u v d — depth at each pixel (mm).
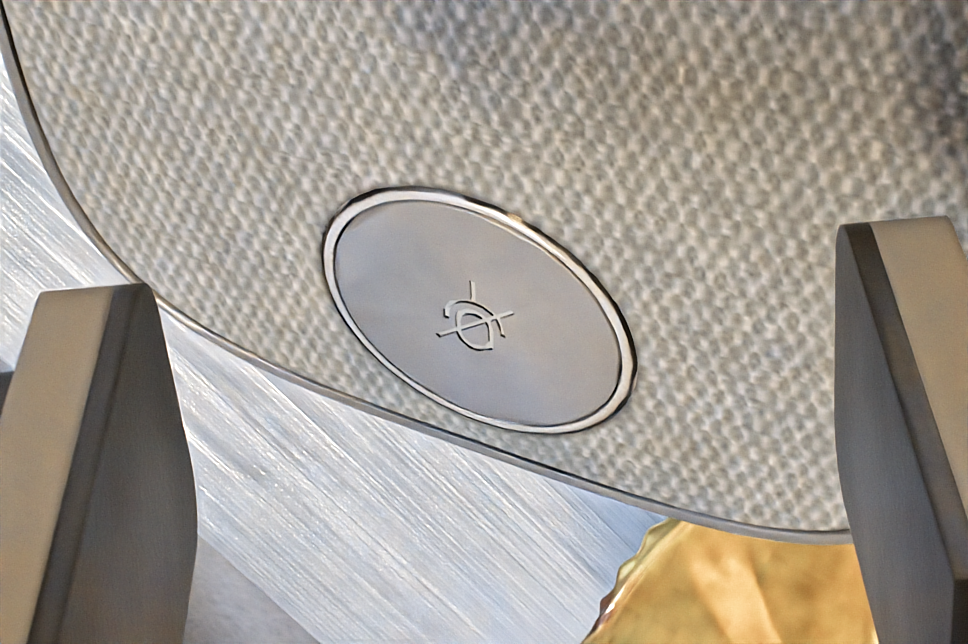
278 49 180
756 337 181
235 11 179
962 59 148
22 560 109
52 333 127
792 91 158
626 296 185
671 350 187
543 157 176
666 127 166
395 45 173
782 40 155
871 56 152
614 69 164
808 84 156
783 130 161
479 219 185
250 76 185
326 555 285
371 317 203
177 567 135
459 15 167
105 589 114
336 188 191
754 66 158
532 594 269
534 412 203
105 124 200
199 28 183
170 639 131
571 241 182
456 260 191
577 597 265
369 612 292
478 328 197
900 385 114
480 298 193
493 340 197
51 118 204
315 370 216
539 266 186
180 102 192
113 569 117
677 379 190
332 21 175
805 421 187
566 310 189
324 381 217
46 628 104
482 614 279
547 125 172
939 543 104
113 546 117
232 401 266
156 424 132
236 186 198
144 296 132
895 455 116
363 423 256
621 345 190
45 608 105
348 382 215
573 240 182
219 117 191
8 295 271
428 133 180
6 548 110
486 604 276
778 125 161
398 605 287
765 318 179
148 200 206
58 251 258
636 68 163
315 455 267
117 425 121
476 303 195
